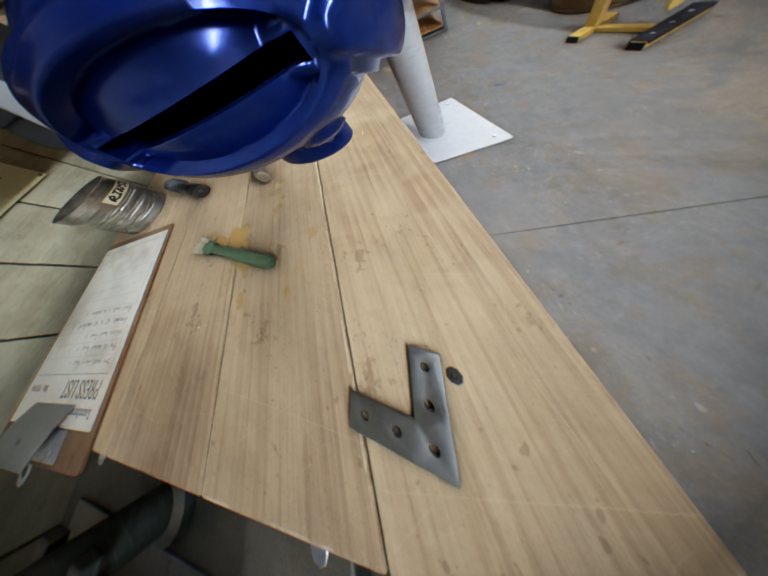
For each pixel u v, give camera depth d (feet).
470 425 0.400
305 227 0.866
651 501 0.295
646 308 1.865
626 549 0.285
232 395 0.621
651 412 1.592
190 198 1.500
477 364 0.440
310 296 0.687
